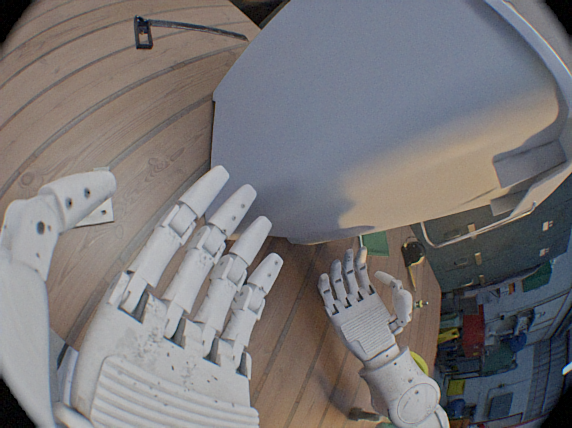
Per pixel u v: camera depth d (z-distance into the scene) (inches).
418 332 24.99
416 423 6.67
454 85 3.06
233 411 2.64
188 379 2.54
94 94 7.64
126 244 7.76
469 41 2.64
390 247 24.12
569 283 47.94
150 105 9.92
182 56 12.09
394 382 8.35
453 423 58.46
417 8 3.44
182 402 2.09
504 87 2.34
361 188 5.52
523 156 3.33
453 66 3.02
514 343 86.74
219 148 10.39
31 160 5.02
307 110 6.04
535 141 2.81
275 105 7.29
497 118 2.75
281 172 6.55
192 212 4.26
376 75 4.41
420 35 3.50
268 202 7.23
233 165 8.95
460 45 2.82
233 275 4.76
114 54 8.57
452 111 3.25
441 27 3.07
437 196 6.50
